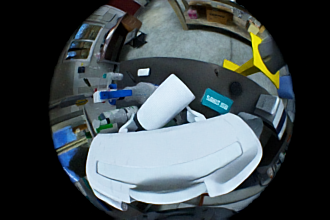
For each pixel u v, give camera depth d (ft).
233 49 2.398
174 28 3.287
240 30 1.252
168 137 0.213
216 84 0.919
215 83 0.922
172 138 0.209
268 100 0.388
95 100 0.387
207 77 0.949
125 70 1.525
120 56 5.587
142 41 3.898
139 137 0.217
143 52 4.502
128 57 5.151
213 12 1.053
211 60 3.125
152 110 0.289
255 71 1.106
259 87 0.604
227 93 0.879
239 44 2.079
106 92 0.384
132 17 2.567
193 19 2.135
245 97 0.763
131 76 1.409
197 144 0.184
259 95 0.629
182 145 0.188
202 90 1.014
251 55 1.914
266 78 1.720
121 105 1.791
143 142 0.202
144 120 0.305
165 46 3.843
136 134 0.228
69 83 1.685
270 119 0.317
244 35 1.281
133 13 3.085
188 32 3.091
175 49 3.680
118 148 0.180
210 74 0.923
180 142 0.196
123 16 1.861
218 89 0.922
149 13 3.368
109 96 0.439
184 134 0.216
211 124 0.232
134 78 1.424
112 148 0.177
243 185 0.533
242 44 1.968
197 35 2.970
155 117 0.295
